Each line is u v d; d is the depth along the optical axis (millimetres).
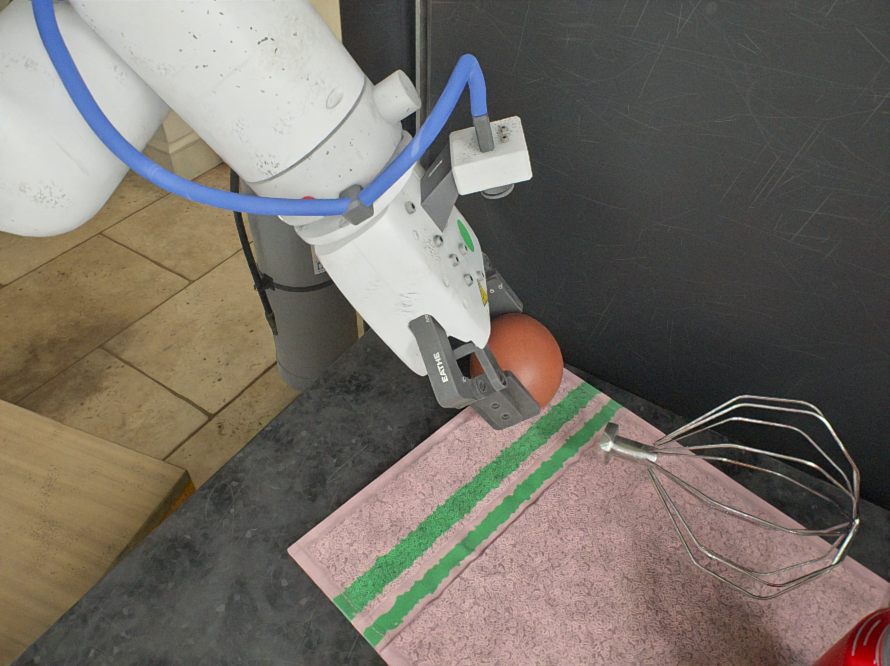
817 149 348
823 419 322
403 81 303
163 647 336
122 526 549
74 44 274
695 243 418
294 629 344
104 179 281
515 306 456
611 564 370
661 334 474
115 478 581
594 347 516
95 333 1768
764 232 389
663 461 420
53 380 1649
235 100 269
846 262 374
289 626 345
